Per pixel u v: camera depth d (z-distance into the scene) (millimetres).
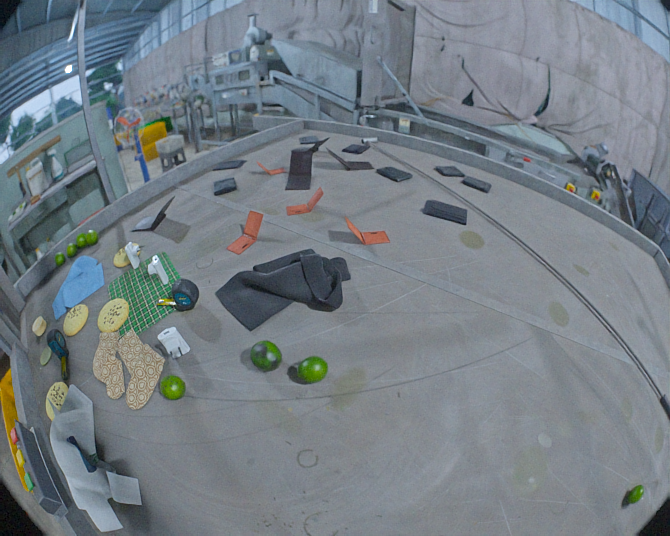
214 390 384
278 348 423
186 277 594
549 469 233
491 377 402
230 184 963
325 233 739
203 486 247
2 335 211
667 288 500
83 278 551
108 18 2829
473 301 547
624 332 411
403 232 749
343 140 1470
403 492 263
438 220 805
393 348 465
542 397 349
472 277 608
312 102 2463
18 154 710
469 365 427
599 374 347
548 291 560
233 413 356
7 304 313
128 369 378
